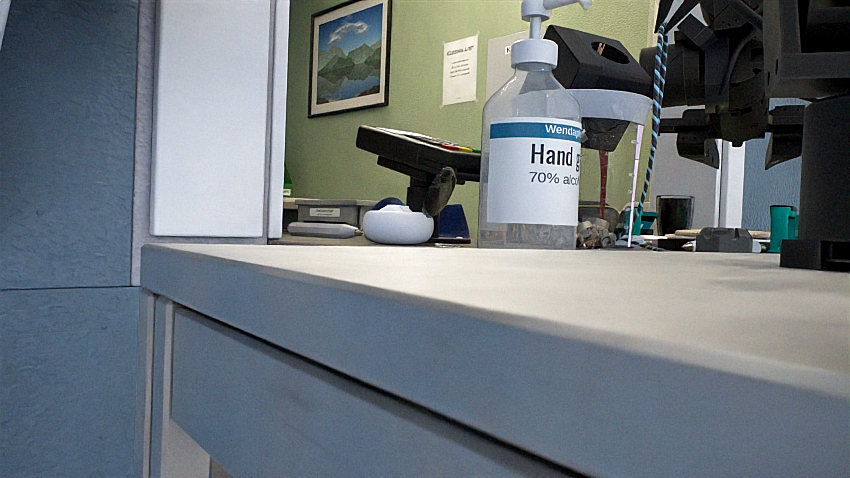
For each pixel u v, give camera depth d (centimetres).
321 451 13.2
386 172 354.1
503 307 9.2
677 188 123.7
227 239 62.6
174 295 21.2
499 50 285.7
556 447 7.9
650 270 19.7
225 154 60.7
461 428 10.0
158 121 57.0
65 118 53.7
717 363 6.3
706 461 6.3
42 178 52.9
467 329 9.3
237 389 17.1
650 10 243.3
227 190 60.9
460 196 313.4
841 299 12.5
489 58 289.9
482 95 304.0
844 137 23.2
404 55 344.7
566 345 7.8
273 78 64.9
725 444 6.2
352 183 376.3
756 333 7.7
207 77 59.4
